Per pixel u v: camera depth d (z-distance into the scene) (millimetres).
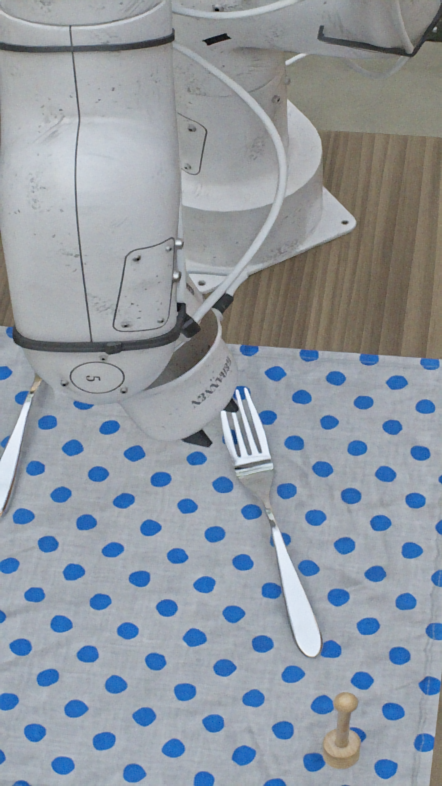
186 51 739
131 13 646
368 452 963
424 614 887
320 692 858
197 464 964
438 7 844
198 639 884
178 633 887
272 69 941
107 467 965
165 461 966
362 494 943
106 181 661
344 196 1108
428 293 1046
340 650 874
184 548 924
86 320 707
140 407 826
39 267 686
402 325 1029
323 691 858
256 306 1046
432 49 2234
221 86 932
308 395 994
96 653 881
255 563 915
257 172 1011
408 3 779
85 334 714
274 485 951
